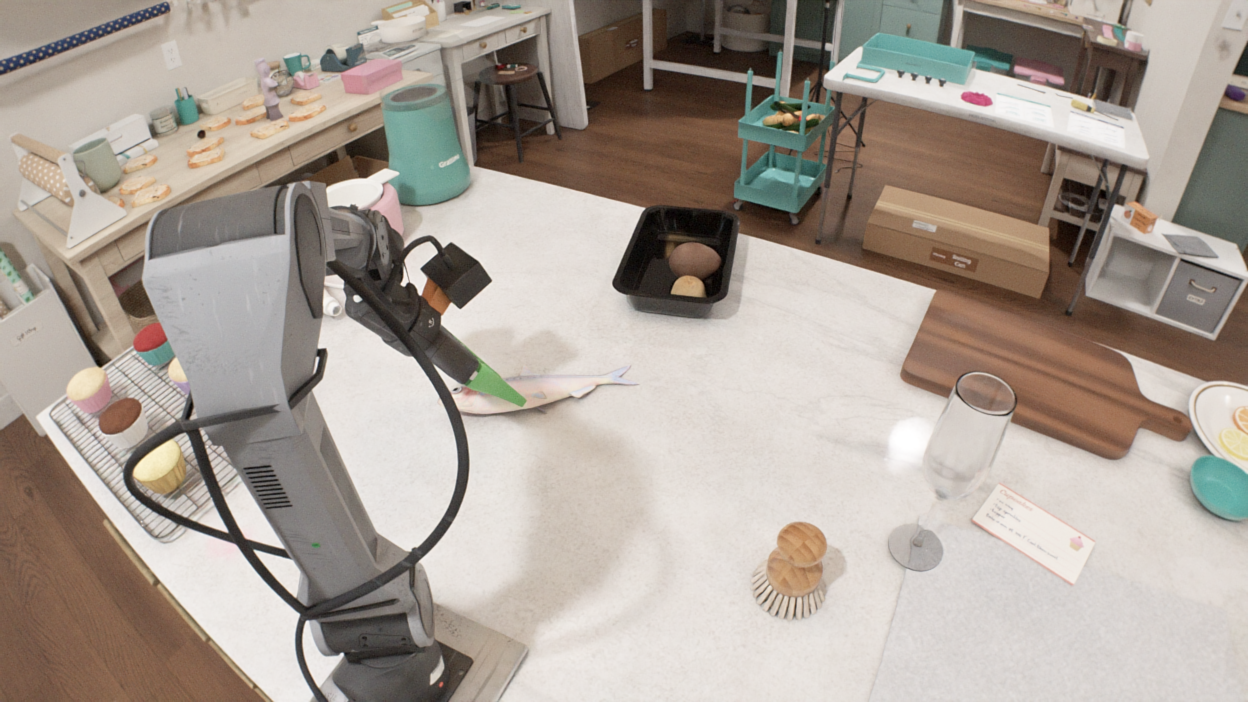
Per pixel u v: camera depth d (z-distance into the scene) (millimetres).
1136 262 2532
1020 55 4450
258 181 2098
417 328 657
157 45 2209
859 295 975
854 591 602
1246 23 1874
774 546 648
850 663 545
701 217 1090
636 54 5039
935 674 524
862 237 2875
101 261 1690
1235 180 2199
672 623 588
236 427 307
